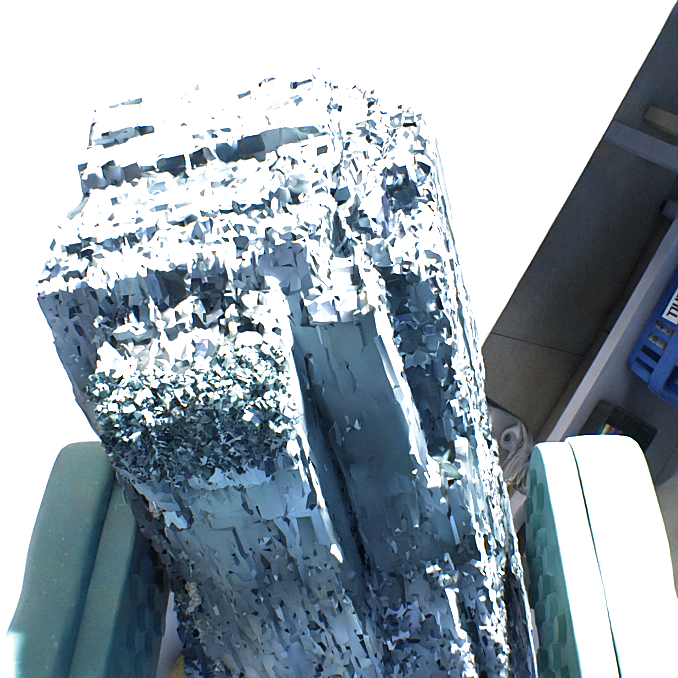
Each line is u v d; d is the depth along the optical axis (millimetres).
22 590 92
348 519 87
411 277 82
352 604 85
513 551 120
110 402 72
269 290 78
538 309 2030
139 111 97
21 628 87
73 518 97
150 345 77
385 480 83
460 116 479
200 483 75
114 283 80
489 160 507
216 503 78
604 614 87
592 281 2120
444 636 90
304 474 77
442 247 86
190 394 70
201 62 374
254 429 70
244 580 83
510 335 2005
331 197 83
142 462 72
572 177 560
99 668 83
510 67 486
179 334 78
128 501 92
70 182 360
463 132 485
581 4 500
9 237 353
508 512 116
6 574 420
